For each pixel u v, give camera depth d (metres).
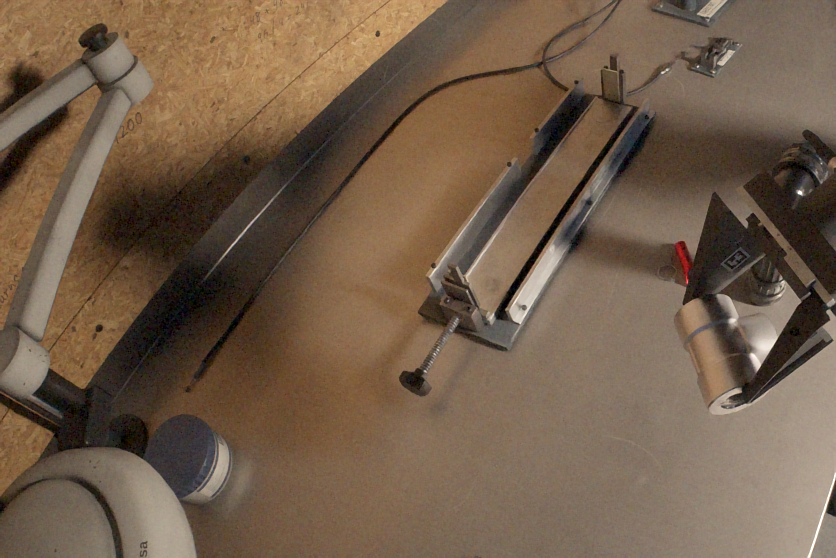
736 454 0.619
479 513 0.568
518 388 0.640
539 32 0.975
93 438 0.277
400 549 0.542
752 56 0.968
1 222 0.379
